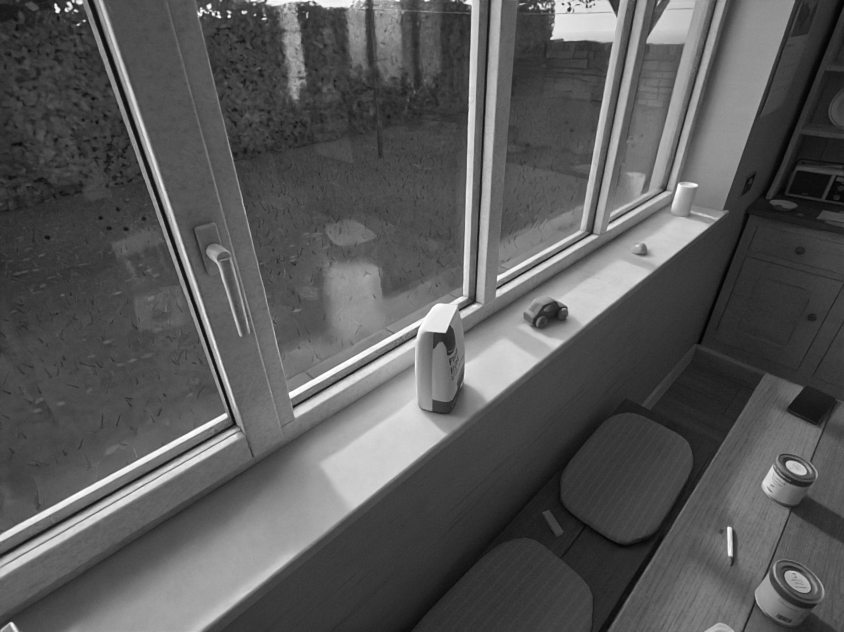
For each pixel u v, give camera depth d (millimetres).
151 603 648
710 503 1028
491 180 1020
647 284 1501
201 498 789
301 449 874
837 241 1960
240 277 661
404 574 1037
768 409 1262
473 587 1148
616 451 1488
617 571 1208
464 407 955
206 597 653
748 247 2210
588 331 1278
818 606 846
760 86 1602
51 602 653
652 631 820
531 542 1250
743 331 2382
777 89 1690
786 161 2158
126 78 488
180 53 508
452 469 1006
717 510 1013
